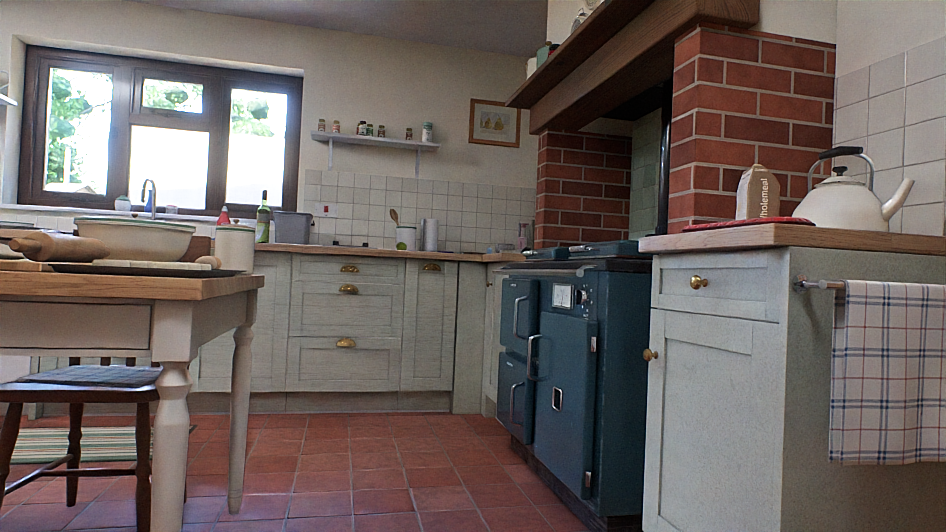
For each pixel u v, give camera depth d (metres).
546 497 2.002
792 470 1.019
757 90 1.571
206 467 2.145
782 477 1.014
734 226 1.209
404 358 3.069
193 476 2.047
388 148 3.638
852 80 1.571
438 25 3.432
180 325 1.017
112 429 2.554
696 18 1.516
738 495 1.141
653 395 1.449
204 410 2.893
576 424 1.693
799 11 1.606
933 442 1.009
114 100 3.424
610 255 1.729
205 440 2.472
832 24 1.632
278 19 3.449
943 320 1.013
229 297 1.471
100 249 1.238
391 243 3.629
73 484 1.743
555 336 1.891
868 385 0.972
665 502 1.388
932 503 1.094
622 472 1.630
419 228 3.672
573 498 1.876
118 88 3.429
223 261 1.688
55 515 1.690
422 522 1.754
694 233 1.245
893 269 1.076
